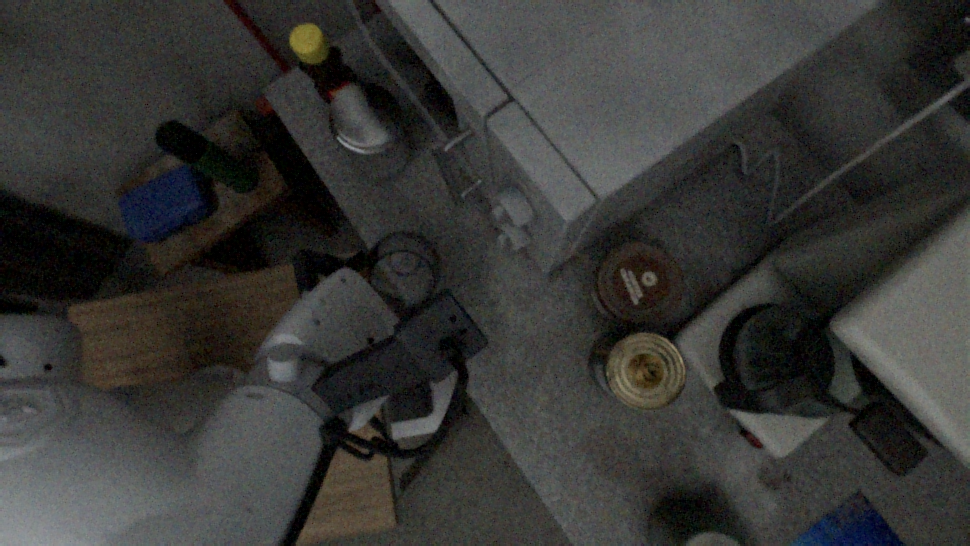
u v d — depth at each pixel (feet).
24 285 3.805
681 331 1.762
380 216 2.053
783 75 1.168
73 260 4.112
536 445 1.820
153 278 5.272
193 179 3.625
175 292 2.149
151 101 3.551
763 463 1.748
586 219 1.221
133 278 5.121
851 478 1.716
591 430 1.816
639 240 1.949
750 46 1.132
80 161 3.608
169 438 0.667
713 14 1.156
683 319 1.873
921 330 0.848
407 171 2.086
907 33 1.452
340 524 1.899
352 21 4.082
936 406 0.823
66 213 3.938
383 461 1.936
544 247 1.529
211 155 3.244
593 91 1.138
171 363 2.084
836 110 1.835
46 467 0.560
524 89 1.152
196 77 3.614
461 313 0.721
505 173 1.333
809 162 1.962
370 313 1.151
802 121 2.009
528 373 1.876
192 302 2.134
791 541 1.690
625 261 1.637
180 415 1.602
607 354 1.517
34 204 3.675
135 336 2.121
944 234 0.887
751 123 1.711
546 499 1.779
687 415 1.801
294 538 0.693
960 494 1.680
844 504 1.697
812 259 1.535
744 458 1.757
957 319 0.847
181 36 3.270
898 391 0.854
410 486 2.194
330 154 2.130
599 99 1.133
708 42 1.142
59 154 3.451
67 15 2.742
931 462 1.707
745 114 1.371
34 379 0.652
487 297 1.948
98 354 2.117
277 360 0.806
